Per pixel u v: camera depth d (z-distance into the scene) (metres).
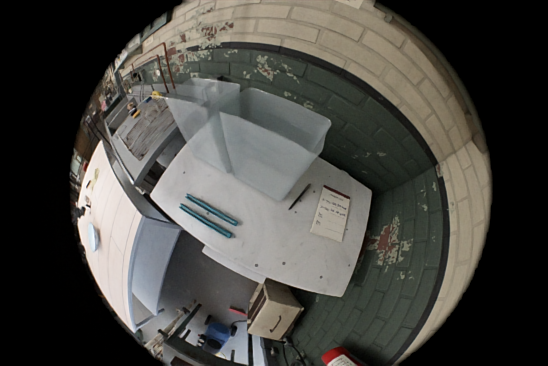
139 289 0.472
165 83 0.485
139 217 0.413
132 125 0.438
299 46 0.246
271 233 0.429
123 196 0.404
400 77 0.172
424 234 0.275
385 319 0.197
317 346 0.318
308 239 0.444
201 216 0.399
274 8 0.107
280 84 0.414
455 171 0.167
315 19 0.130
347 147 0.545
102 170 0.348
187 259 0.972
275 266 0.392
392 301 0.237
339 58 0.237
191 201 0.394
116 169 0.789
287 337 0.523
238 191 0.456
